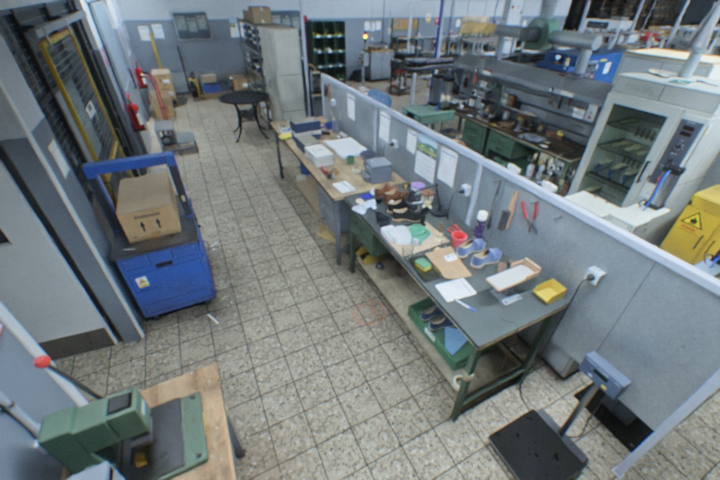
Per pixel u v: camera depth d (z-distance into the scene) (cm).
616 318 190.9
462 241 246.4
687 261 348.7
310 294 334.9
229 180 527.9
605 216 210.4
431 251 248.8
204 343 286.6
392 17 1078.7
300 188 454.9
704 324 154.7
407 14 1095.1
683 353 165.3
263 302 325.2
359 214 289.6
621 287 184.1
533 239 228.6
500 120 523.9
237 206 466.0
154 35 841.7
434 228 272.3
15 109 182.1
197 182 520.4
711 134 308.3
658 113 320.4
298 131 420.2
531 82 464.2
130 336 283.7
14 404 119.7
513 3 795.0
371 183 340.5
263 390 254.3
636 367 187.7
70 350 269.1
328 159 372.2
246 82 926.2
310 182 470.4
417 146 322.7
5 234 209.1
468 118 539.0
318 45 1019.0
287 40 556.8
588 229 192.5
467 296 212.8
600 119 367.2
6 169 194.6
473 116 537.7
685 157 310.9
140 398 127.7
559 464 209.3
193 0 840.4
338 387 257.4
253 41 682.8
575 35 421.0
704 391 159.7
